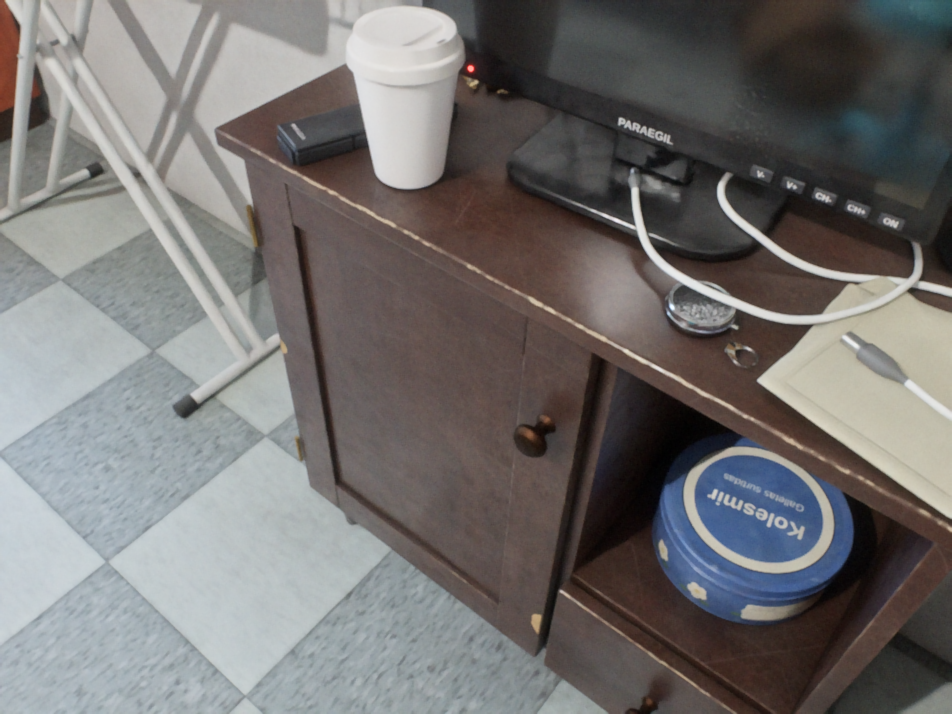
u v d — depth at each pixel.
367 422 0.933
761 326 0.581
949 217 0.682
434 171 0.678
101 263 1.616
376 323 0.796
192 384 1.402
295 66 1.272
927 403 0.516
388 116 0.626
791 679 0.780
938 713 1.044
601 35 0.612
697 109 0.603
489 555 0.925
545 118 0.772
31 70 1.258
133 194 1.311
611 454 0.742
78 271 1.598
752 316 0.588
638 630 0.823
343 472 1.062
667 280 0.613
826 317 0.570
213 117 1.513
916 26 0.486
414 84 0.597
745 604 0.791
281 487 1.261
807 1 0.514
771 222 0.651
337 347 0.877
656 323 0.580
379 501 1.040
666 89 0.608
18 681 1.039
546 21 0.632
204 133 1.567
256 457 1.299
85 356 1.440
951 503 0.473
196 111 1.540
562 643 0.917
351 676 1.060
